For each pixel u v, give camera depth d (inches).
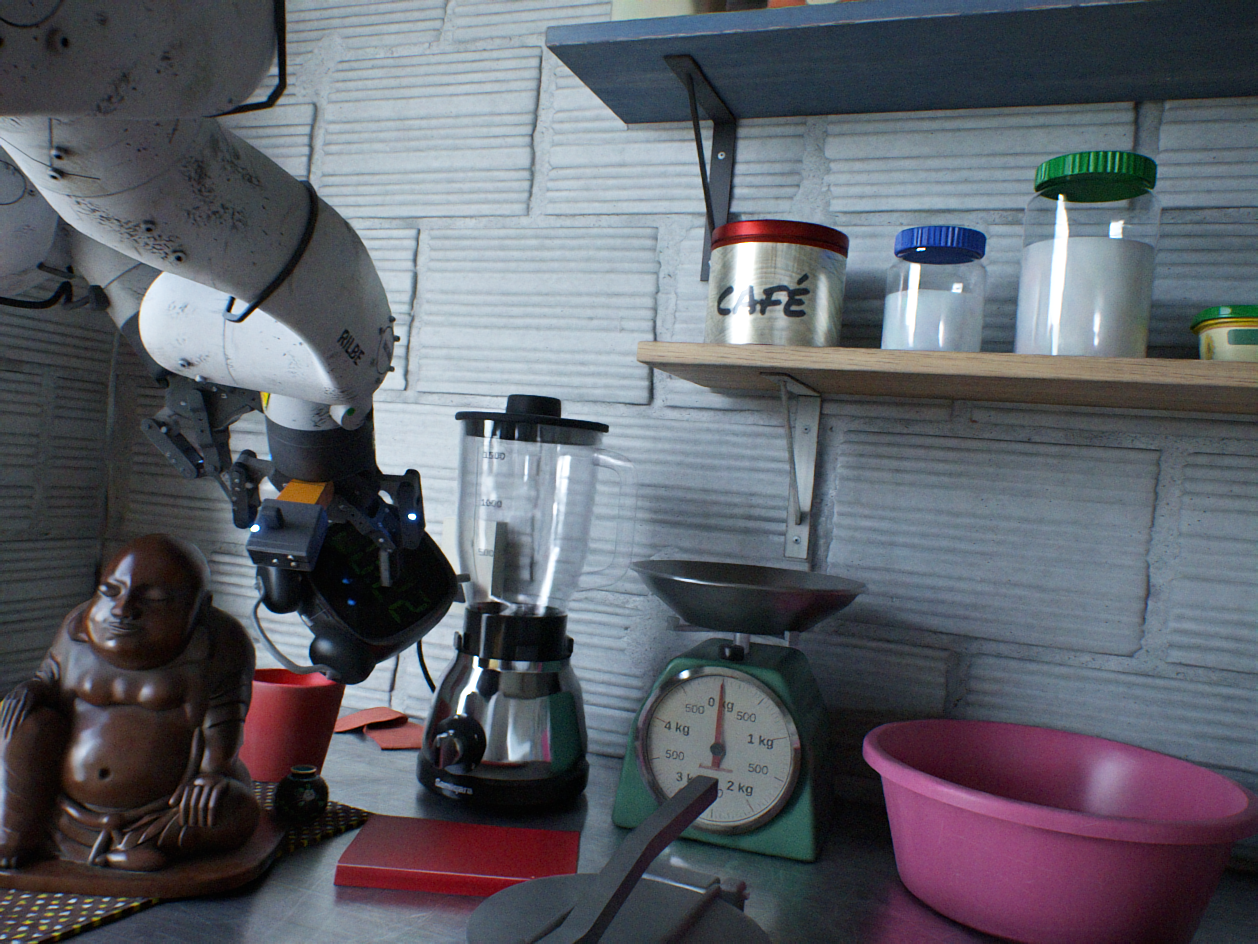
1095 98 39.68
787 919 30.64
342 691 40.01
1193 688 38.78
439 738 36.67
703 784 30.13
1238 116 38.70
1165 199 39.46
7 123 16.00
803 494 43.89
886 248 43.13
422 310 51.21
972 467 41.72
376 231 51.84
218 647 31.44
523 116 49.10
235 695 31.55
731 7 45.54
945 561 42.04
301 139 53.59
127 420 57.73
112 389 62.49
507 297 49.18
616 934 25.07
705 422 45.71
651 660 46.14
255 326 22.92
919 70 38.44
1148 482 39.47
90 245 30.02
